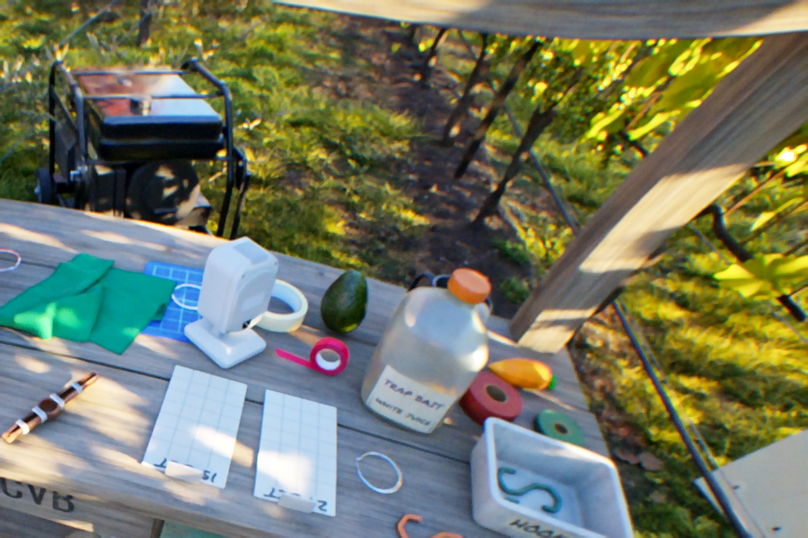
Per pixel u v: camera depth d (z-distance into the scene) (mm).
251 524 607
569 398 750
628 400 1921
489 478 582
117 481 633
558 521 549
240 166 1839
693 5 485
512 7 506
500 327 837
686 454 1775
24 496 751
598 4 493
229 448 660
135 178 1877
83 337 756
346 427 696
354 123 3233
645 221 626
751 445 1809
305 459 655
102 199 1899
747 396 1997
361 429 691
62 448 656
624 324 1551
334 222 2438
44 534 1207
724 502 1157
